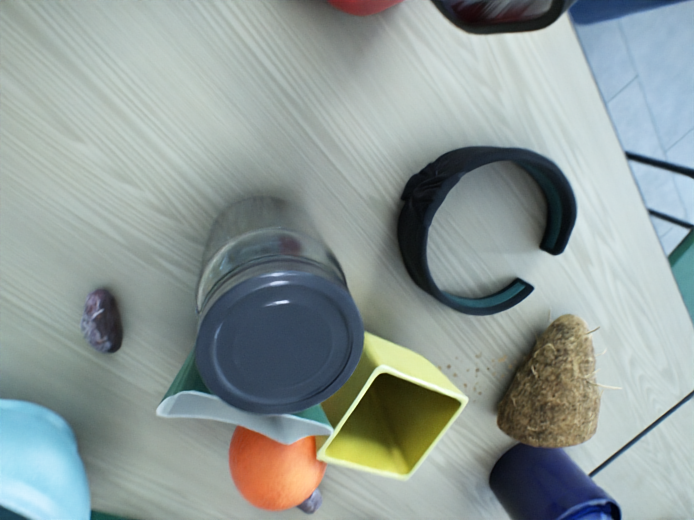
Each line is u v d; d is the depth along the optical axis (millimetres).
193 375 212
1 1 213
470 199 329
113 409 320
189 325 309
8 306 271
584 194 355
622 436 516
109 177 257
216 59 247
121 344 286
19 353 285
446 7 207
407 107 287
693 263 849
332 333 171
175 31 236
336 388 182
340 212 305
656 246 402
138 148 255
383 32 265
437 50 277
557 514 389
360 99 277
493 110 304
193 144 262
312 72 263
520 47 291
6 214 251
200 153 265
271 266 158
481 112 303
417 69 279
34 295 273
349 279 329
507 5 188
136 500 361
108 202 262
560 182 302
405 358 301
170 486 364
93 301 265
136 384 317
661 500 608
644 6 863
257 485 272
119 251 276
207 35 241
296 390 178
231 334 160
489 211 337
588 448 507
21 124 235
